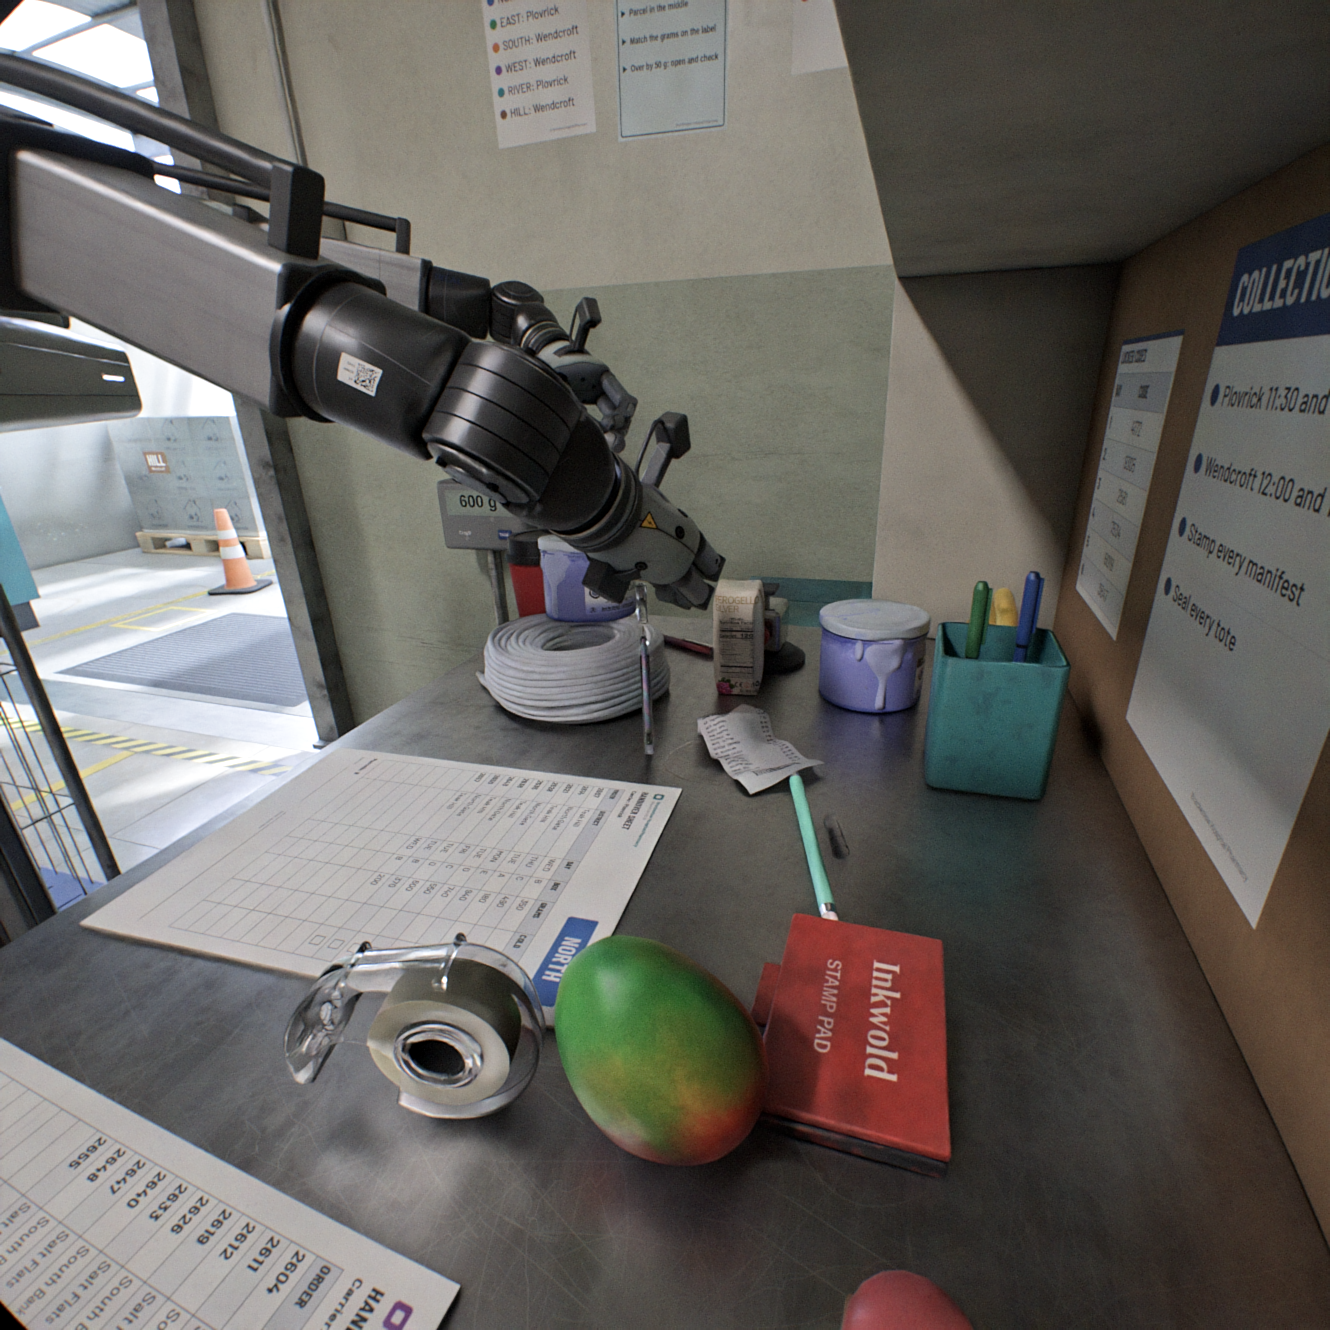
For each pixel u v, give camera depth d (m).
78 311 0.348
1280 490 0.306
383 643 1.911
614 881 0.407
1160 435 0.462
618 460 0.400
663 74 1.222
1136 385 0.523
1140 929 0.362
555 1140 0.268
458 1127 0.273
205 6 1.420
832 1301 0.218
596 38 1.234
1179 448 0.427
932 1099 0.264
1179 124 0.272
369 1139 0.270
